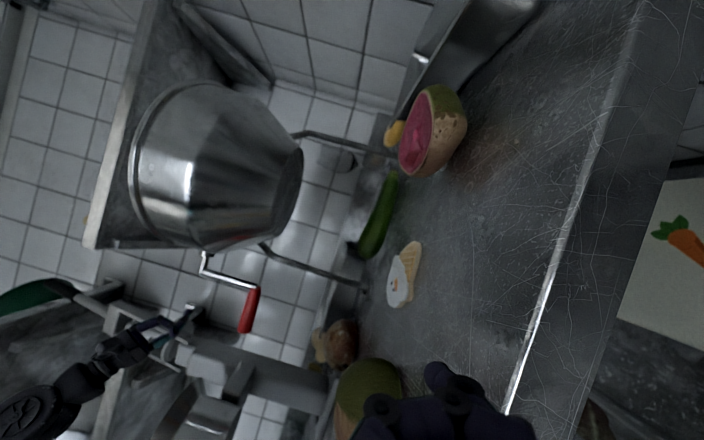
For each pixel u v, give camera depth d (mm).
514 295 123
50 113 771
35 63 766
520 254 127
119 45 758
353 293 568
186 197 222
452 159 250
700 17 102
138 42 454
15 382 545
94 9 669
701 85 371
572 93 125
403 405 63
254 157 246
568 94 127
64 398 260
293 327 777
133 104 462
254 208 259
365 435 55
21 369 550
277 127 289
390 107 721
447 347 165
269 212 270
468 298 159
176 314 785
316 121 753
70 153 774
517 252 130
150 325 342
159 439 303
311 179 759
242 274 775
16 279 792
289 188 333
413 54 391
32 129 774
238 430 794
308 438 642
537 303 110
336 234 766
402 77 565
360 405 198
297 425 769
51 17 759
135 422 570
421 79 253
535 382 108
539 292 110
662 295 389
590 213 105
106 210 471
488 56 221
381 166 734
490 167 178
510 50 199
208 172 223
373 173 736
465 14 181
